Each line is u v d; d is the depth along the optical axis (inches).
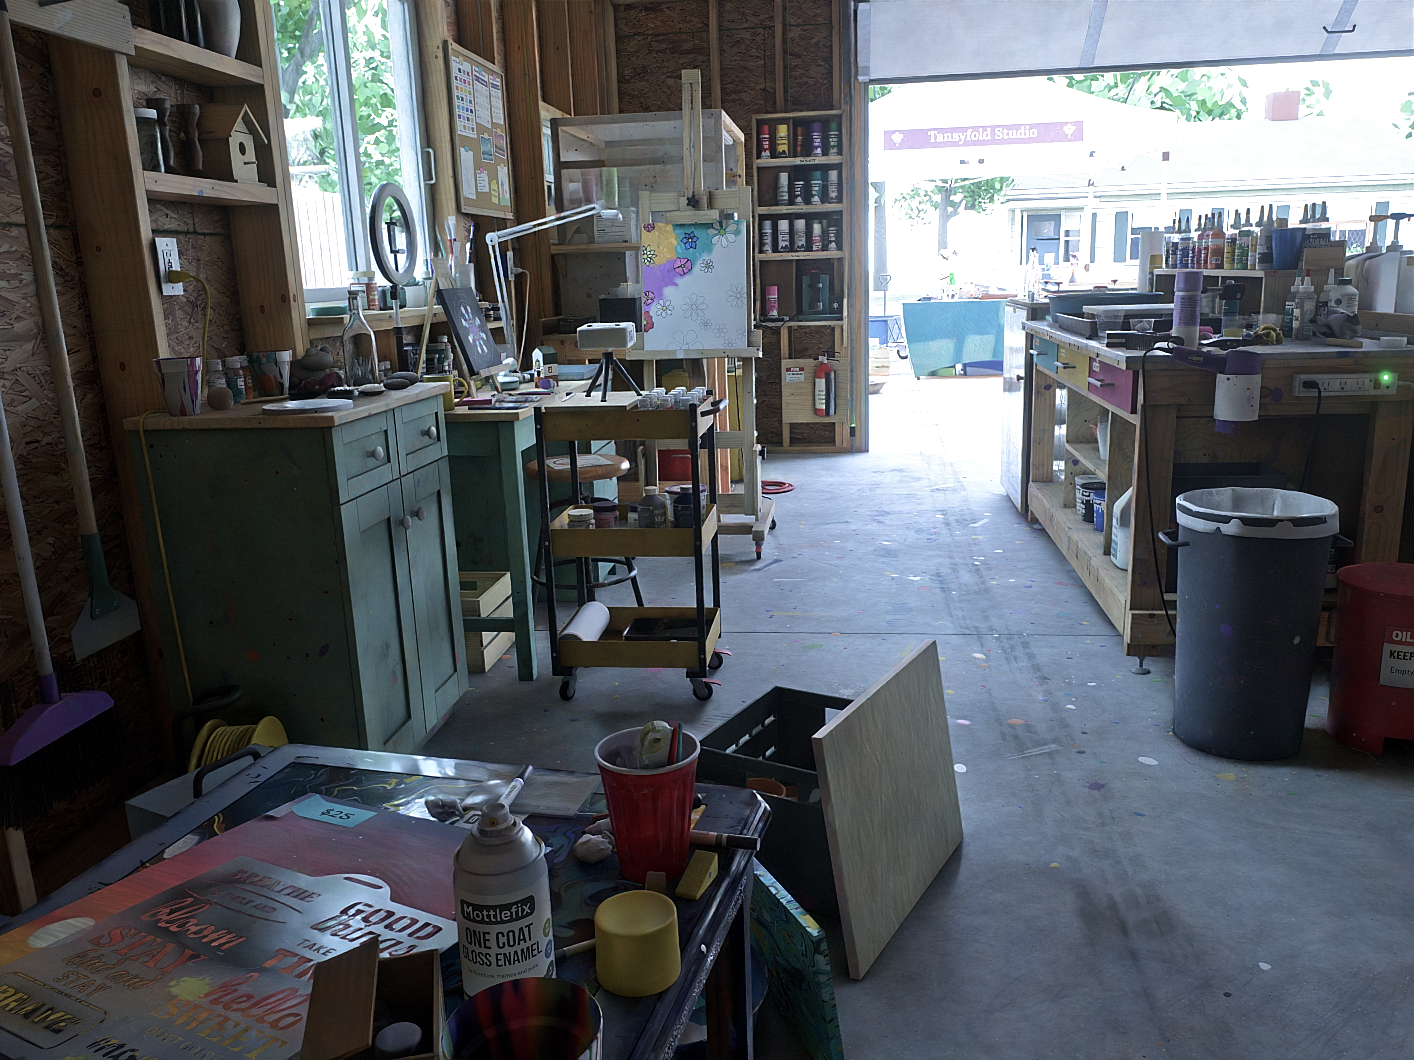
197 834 43.69
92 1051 28.30
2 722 79.76
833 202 246.08
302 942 33.71
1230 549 92.47
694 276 168.95
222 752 81.12
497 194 171.87
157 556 87.22
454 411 115.48
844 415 259.81
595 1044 24.31
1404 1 215.68
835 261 252.54
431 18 149.34
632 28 251.41
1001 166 437.23
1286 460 129.07
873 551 171.08
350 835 41.31
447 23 167.44
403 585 95.95
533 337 206.66
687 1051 58.94
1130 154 378.63
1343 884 77.00
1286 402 110.21
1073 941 71.68
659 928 32.87
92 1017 29.77
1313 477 127.93
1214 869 79.47
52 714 72.48
